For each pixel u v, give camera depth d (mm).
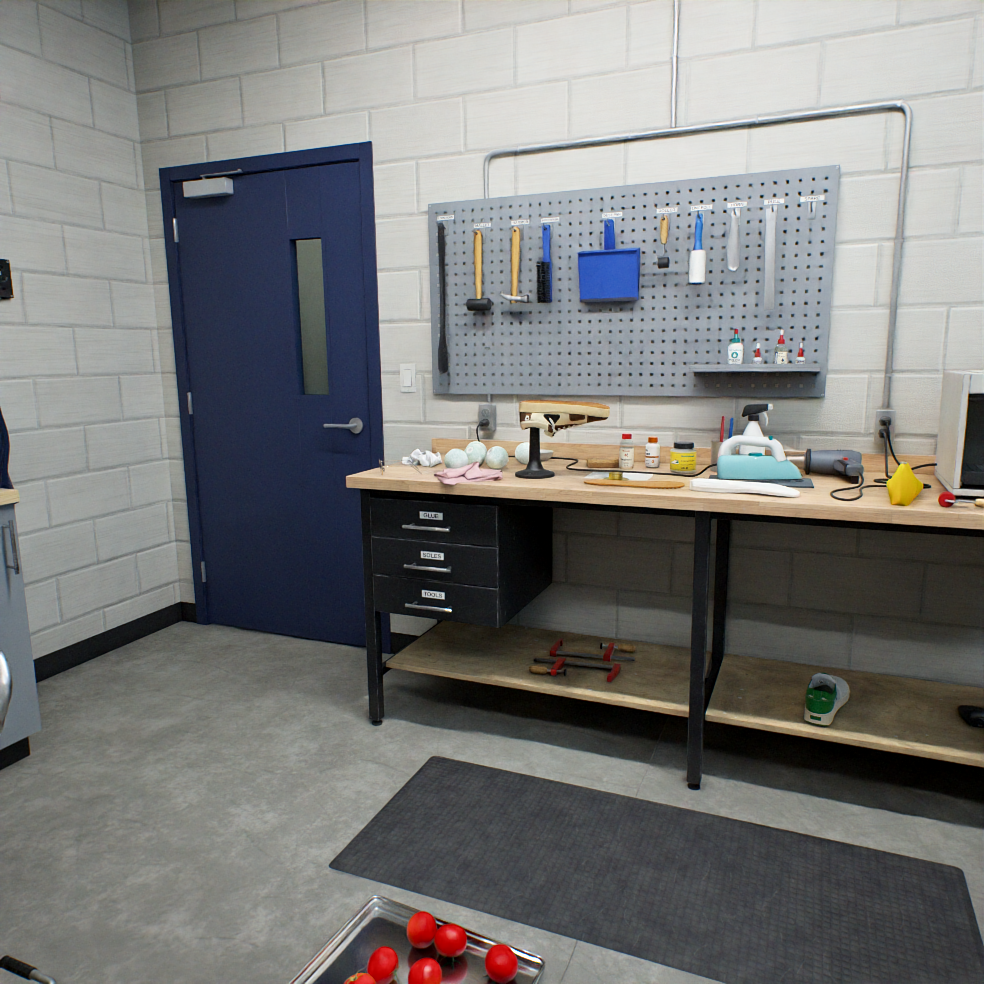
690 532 2802
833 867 1963
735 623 2794
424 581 2548
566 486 2322
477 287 2881
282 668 3250
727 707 2369
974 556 2467
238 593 3681
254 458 3511
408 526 2486
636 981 1624
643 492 2210
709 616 2826
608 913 1810
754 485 2162
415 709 2862
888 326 2452
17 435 3008
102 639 3419
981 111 2271
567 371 2857
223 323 3451
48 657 3181
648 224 2660
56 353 3141
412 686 3059
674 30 2530
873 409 2507
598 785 2350
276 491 3494
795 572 2684
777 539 2689
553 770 2436
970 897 1863
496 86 2805
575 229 2759
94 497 3344
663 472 2564
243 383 3464
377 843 2077
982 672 2513
